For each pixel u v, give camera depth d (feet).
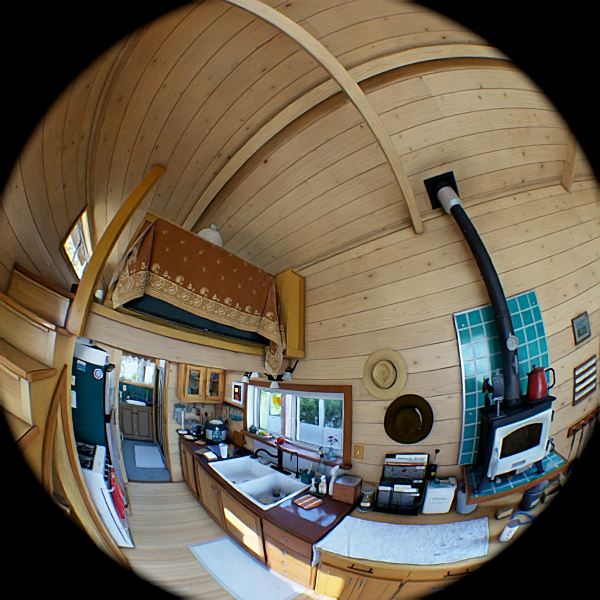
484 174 2.288
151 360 10.280
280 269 6.865
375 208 4.224
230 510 2.551
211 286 3.735
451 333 2.942
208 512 3.094
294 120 2.785
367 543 1.010
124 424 6.214
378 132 1.904
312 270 6.101
